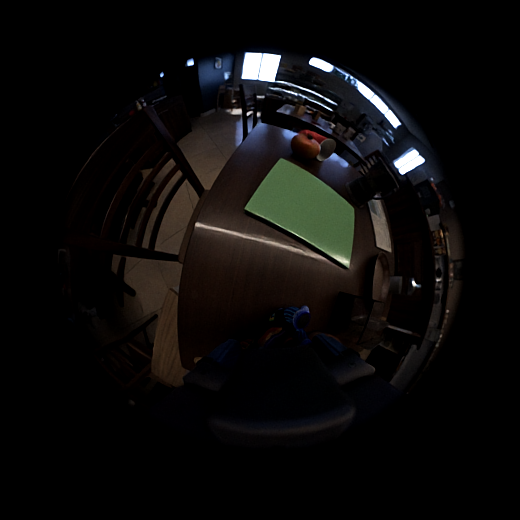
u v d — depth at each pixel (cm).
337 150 140.3
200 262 13.1
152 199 20.2
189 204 84.4
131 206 13.5
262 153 17.4
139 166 10.5
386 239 22.9
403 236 64.4
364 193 16.7
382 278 19.9
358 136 24.9
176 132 68.9
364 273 18.5
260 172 16.5
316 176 19.1
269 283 14.4
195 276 12.7
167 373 13.5
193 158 90.4
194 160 90.4
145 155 10.1
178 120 52.4
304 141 13.8
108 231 8.0
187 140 92.2
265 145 18.1
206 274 13.0
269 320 11.9
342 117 60.0
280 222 14.6
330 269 16.5
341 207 17.8
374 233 21.0
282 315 10.3
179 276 75.8
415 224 43.2
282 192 15.4
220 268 13.5
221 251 13.8
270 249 15.0
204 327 11.9
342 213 17.6
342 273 16.9
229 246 14.0
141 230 19.1
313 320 14.8
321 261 16.3
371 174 12.3
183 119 58.0
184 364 9.6
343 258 16.1
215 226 14.0
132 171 9.3
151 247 24.1
